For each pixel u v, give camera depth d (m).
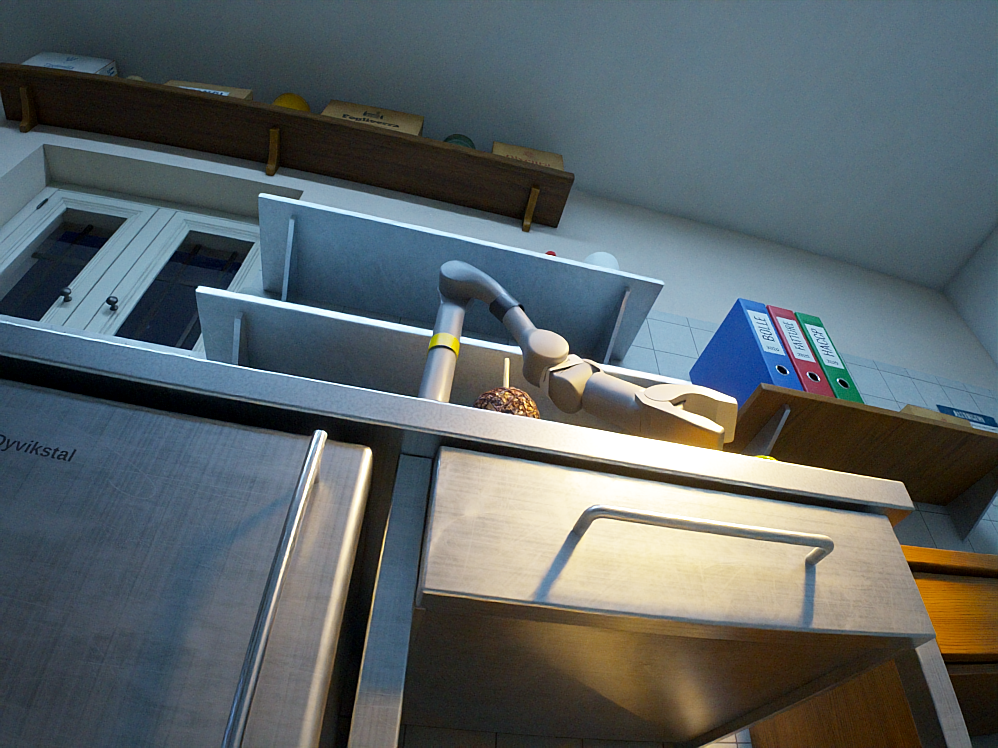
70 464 0.432
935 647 0.543
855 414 1.282
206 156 1.874
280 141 1.864
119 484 0.433
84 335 1.254
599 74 2.002
